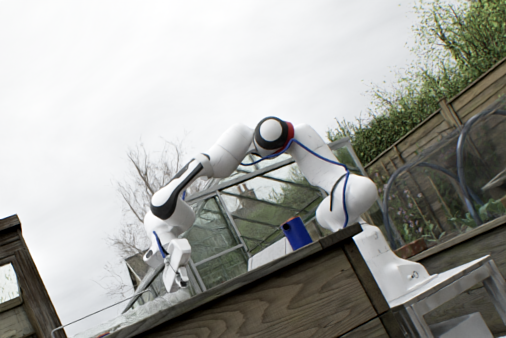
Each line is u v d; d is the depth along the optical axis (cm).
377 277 163.3
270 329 120.7
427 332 139.5
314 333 123.2
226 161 172.7
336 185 164.2
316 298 125.7
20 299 672.8
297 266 126.7
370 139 840.6
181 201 173.8
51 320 469.7
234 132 172.7
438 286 145.4
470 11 1093.6
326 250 130.0
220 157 172.2
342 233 129.1
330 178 165.7
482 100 592.2
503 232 213.2
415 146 693.1
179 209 172.5
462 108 617.0
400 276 160.1
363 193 158.5
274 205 706.5
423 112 780.3
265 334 120.0
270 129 164.4
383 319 128.5
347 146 600.6
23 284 471.5
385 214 291.0
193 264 514.8
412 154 702.3
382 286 162.5
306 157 168.7
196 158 171.7
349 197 160.6
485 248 223.1
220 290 117.1
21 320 670.7
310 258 128.2
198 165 170.5
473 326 154.3
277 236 803.5
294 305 123.8
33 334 650.3
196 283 514.0
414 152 690.1
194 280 514.3
